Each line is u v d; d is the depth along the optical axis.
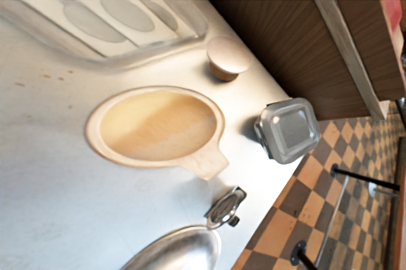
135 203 0.164
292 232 1.230
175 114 0.188
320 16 0.203
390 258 2.640
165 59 0.196
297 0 0.203
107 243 0.148
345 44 0.211
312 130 0.261
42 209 0.127
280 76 0.366
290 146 0.218
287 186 1.244
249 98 0.278
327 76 0.284
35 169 0.126
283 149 0.209
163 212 0.179
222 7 0.286
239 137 0.256
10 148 0.120
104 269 0.145
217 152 0.173
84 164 0.144
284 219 1.186
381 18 0.170
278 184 0.305
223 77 0.228
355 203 2.088
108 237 0.149
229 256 0.226
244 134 0.263
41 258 0.124
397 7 0.481
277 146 0.202
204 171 0.164
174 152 0.174
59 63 0.140
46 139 0.131
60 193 0.133
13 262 0.116
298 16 0.220
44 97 0.133
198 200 0.205
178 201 0.190
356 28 0.192
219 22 0.253
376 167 2.875
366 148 2.607
